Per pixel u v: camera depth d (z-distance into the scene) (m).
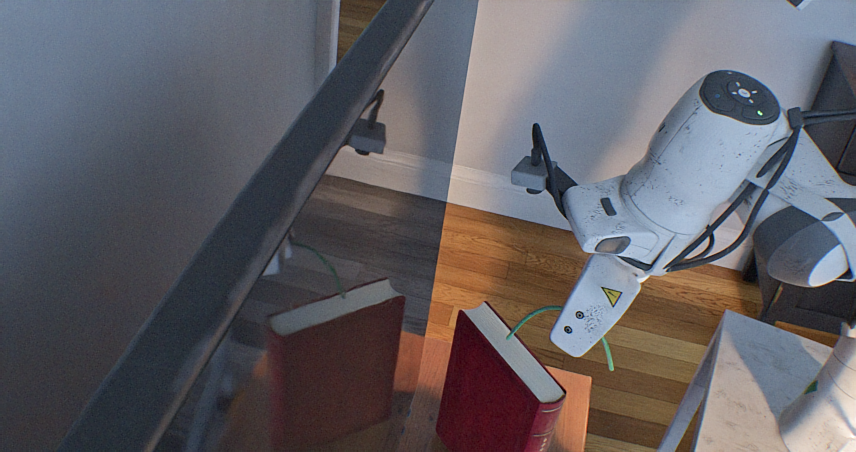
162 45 0.692
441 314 2.189
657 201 0.683
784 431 1.136
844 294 2.040
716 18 2.068
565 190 0.766
